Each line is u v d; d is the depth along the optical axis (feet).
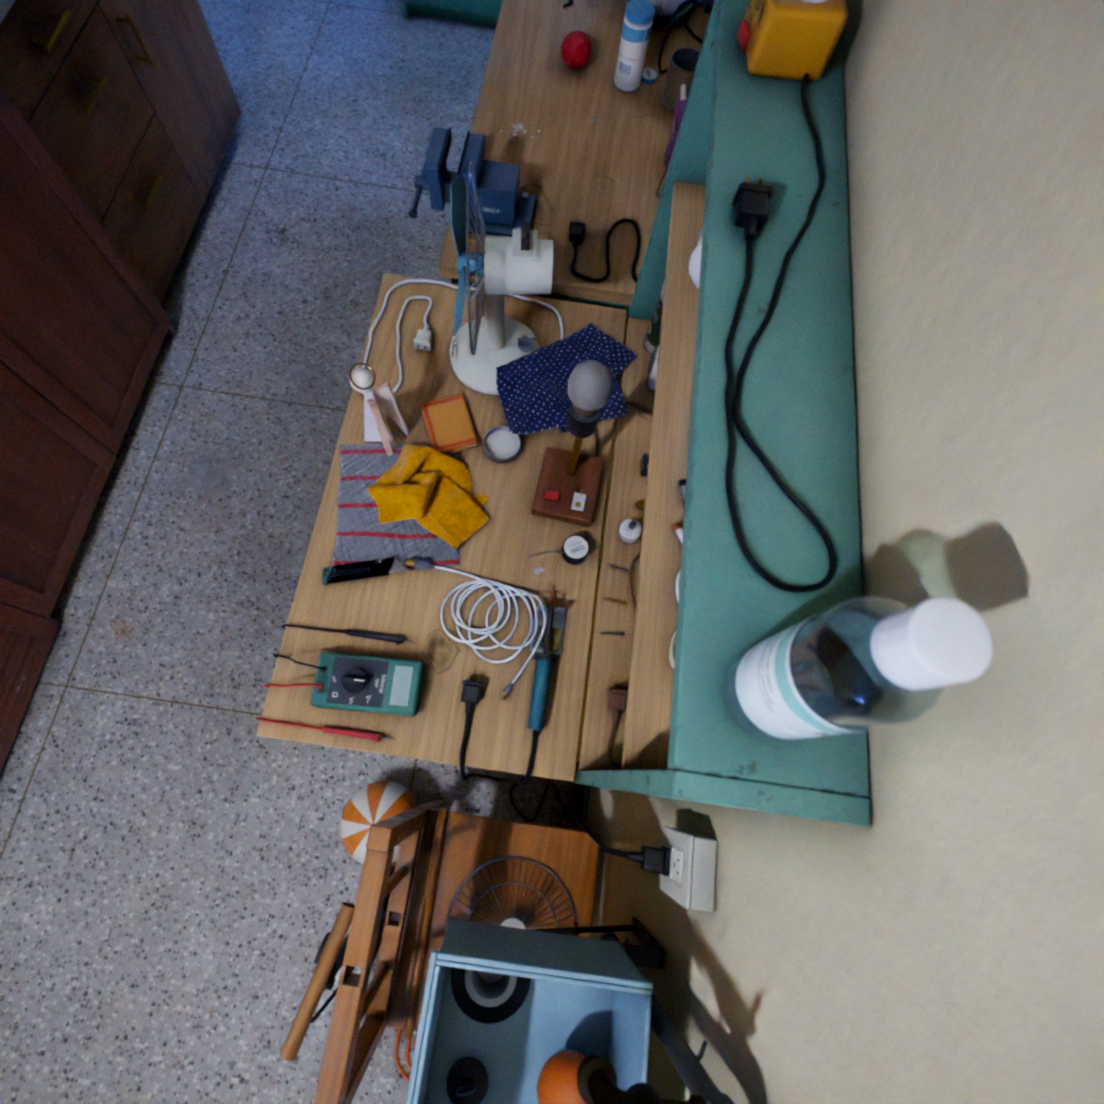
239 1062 4.815
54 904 5.085
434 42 8.680
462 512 3.237
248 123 7.989
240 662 5.794
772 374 1.620
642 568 2.258
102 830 5.279
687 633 1.382
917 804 1.154
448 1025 2.399
